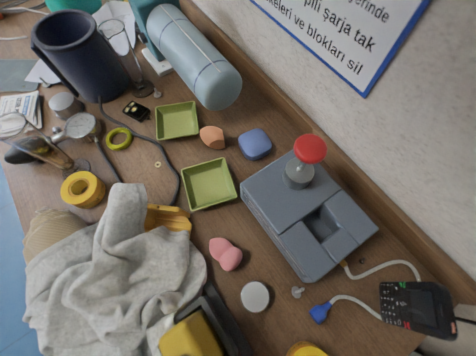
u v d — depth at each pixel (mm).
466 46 211
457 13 205
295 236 343
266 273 388
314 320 359
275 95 491
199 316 304
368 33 271
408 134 301
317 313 346
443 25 217
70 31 482
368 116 338
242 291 359
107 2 650
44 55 447
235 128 504
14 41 619
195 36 435
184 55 425
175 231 405
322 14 307
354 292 376
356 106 347
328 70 355
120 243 325
